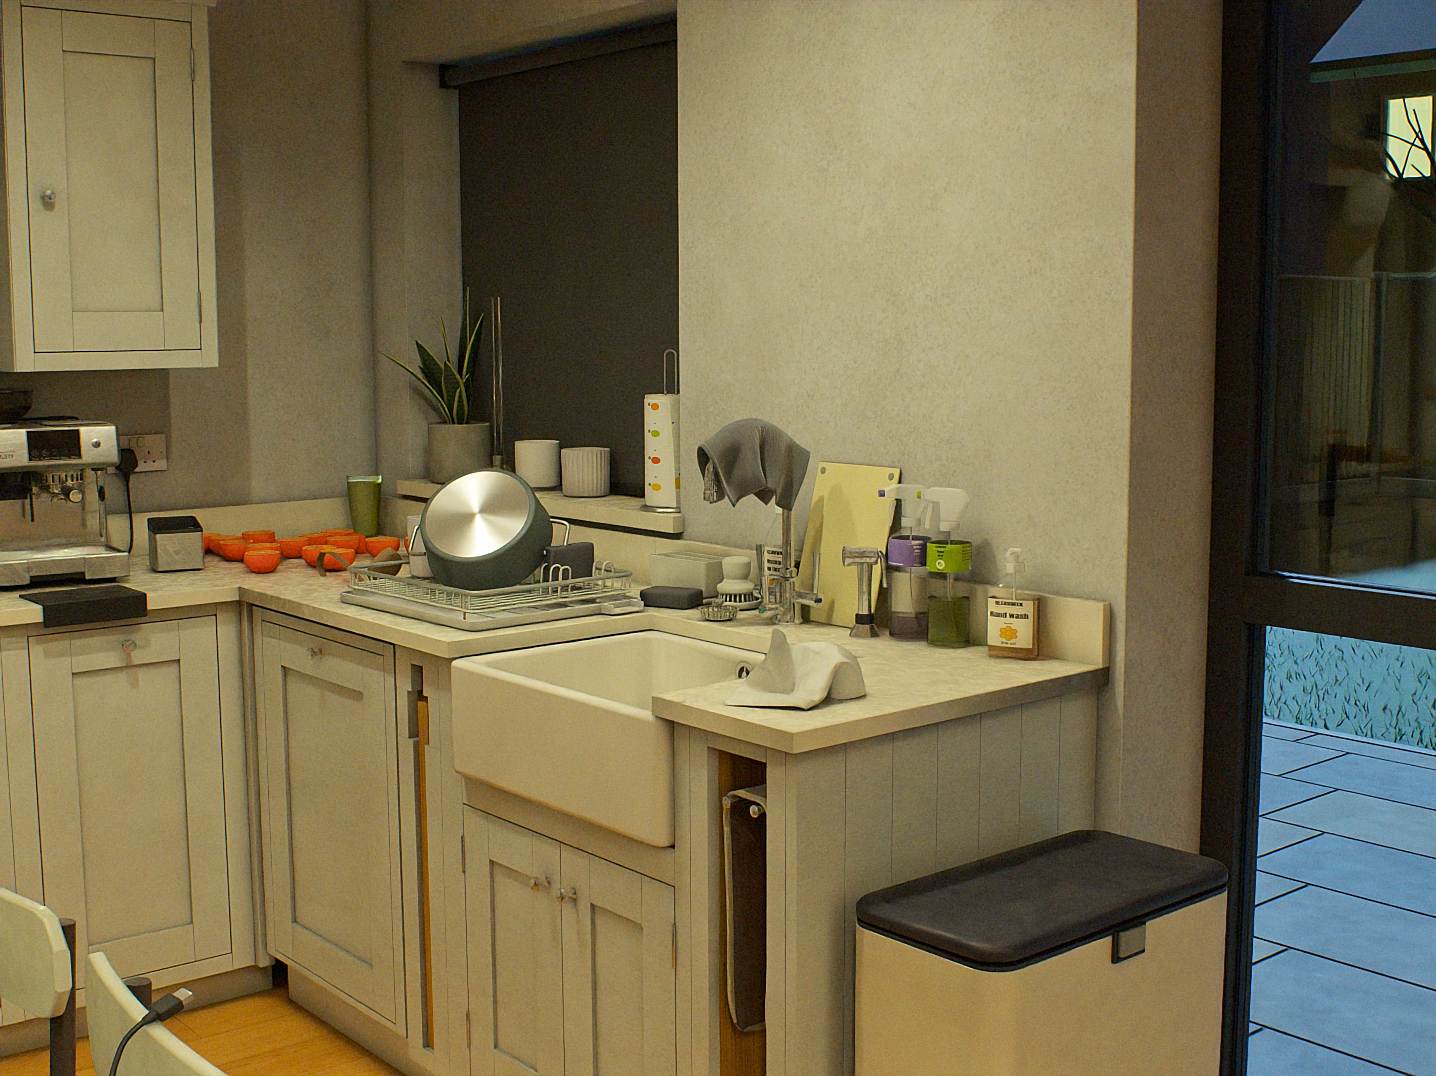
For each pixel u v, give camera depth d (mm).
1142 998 2344
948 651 2834
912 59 2925
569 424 4054
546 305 4085
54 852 3409
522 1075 2930
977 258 2852
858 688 2482
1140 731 2733
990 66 2795
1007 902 2333
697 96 3366
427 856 3137
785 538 3089
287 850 3570
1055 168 2712
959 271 2884
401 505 4345
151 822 3544
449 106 4312
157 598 3476
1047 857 2531
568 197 3979
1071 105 2677
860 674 2492
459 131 4312
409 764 3139
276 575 3727
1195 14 2661
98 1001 1254
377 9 4284
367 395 4436
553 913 2812
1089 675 2681
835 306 3119
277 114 4205
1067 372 2728
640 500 3796
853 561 2939
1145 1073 2366
